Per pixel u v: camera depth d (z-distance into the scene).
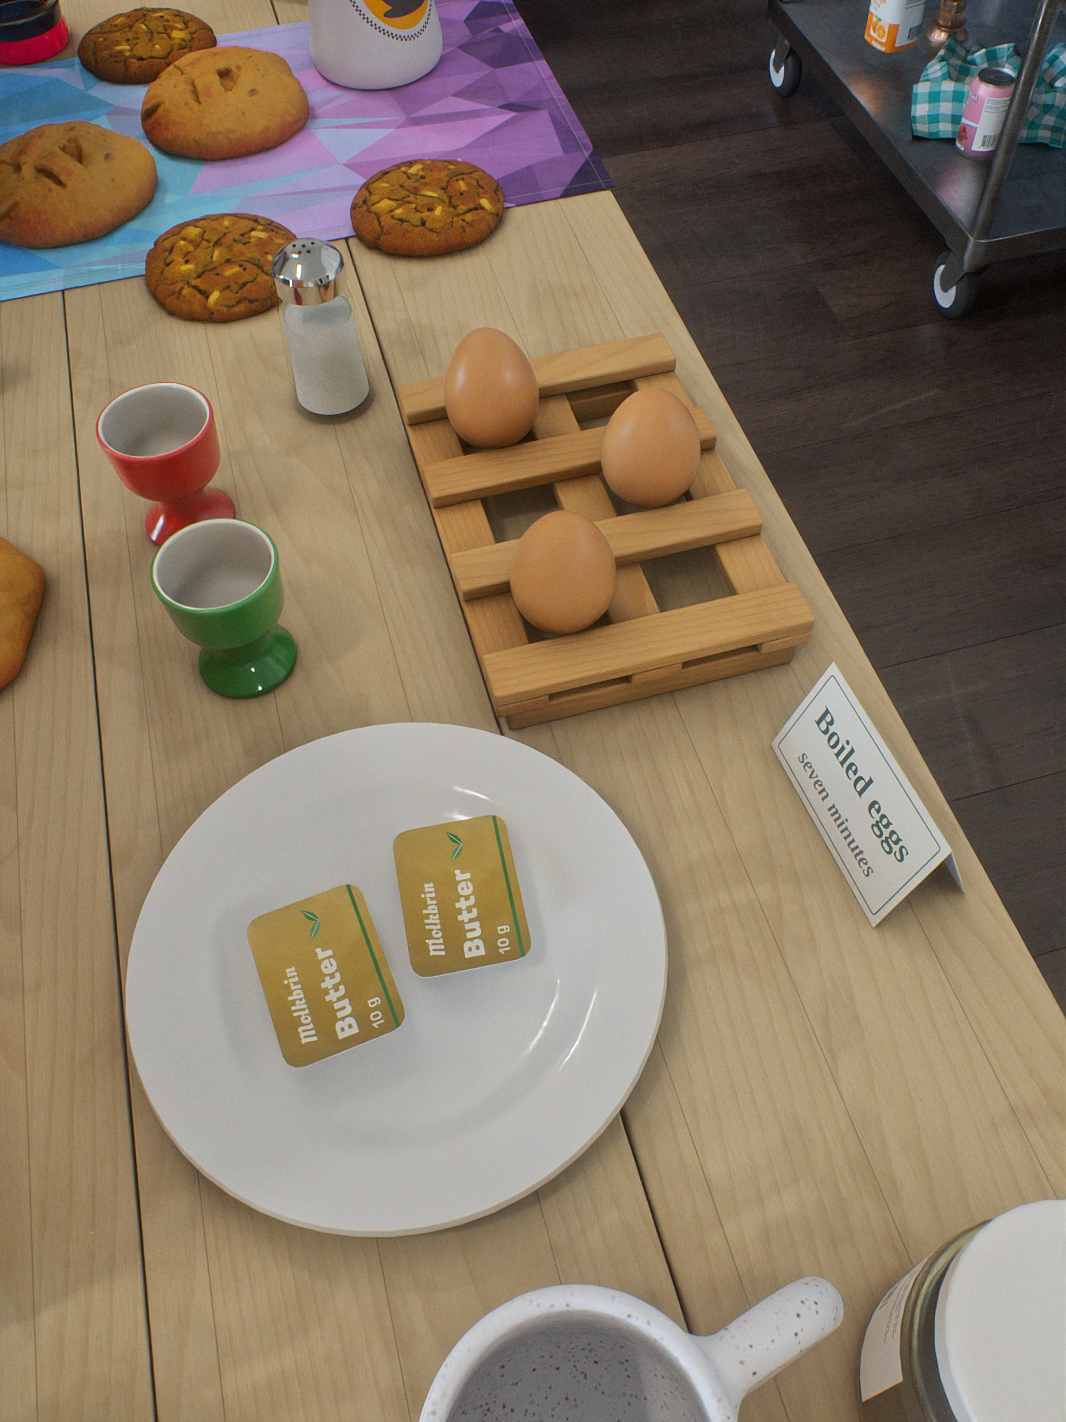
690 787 0.482
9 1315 0.379
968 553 1.578
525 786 0.466
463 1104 0.405
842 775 0.456
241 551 0.498
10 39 0.807
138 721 0.507
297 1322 0.375
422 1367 0.367
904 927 0.446
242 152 0.743
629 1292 0.378
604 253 0.685
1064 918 1.282
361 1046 0.418
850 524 1.613
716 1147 0.402
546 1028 0.419
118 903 0.459
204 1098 0.400
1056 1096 0.409
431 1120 0.402
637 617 0.505
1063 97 1.856
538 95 0.781
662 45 2.343
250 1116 0.397
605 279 0.671
